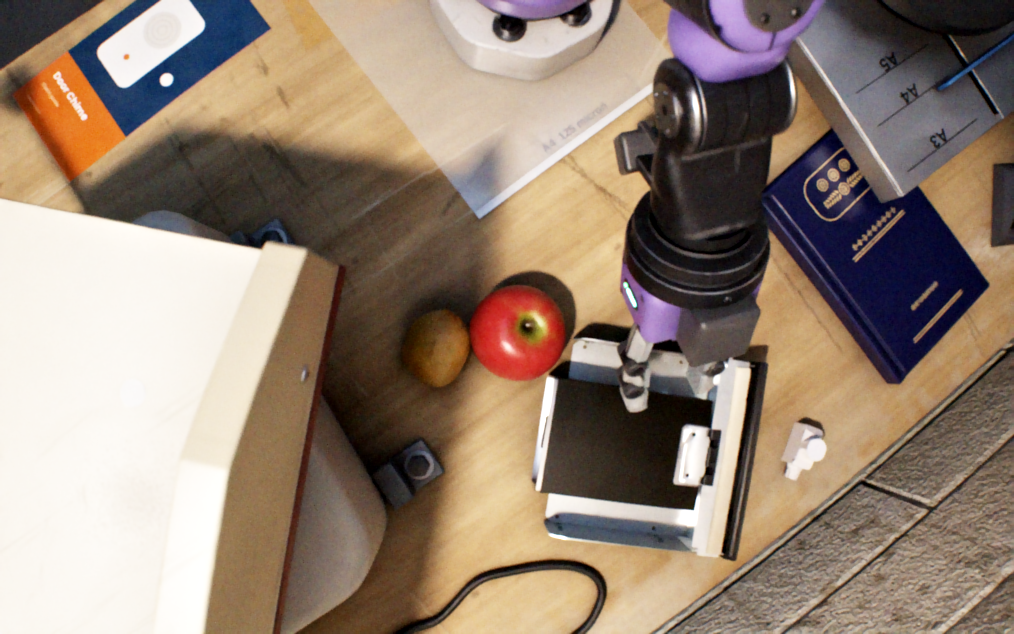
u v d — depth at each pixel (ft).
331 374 1.601
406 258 1.634
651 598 1.631
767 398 1.688
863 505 1.825
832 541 1.766
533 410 1.636
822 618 1.501
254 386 0.611
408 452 1.586
